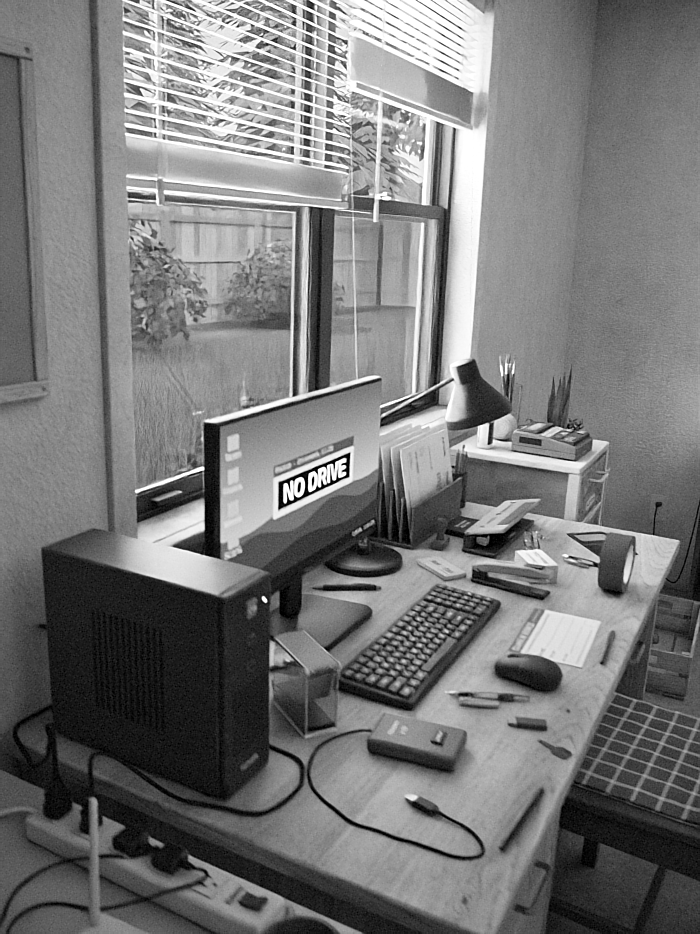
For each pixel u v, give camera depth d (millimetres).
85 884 927
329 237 1926
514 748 1168
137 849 927
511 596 1676
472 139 2457
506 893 903
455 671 1374
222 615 965
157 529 1461
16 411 1110
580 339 3642
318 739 1174
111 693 1084
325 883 929
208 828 999
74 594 1077
